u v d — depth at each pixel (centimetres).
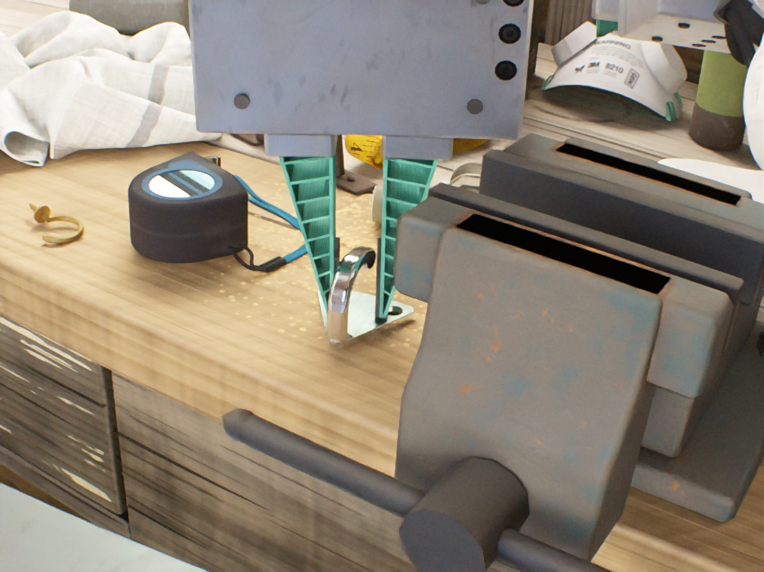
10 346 59.0
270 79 37.9
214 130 39.2
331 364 44.7
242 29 36.6
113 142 62.5
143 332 46.7
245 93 38.2
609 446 28.2
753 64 37.1
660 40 52.8
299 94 38.2
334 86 38.0
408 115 38.7
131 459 57.1
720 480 37.1
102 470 59.1
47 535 41.6
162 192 50.3
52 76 62.6
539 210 34.2
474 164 57.4
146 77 65.3
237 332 46.4
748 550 35.8
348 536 49.6
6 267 50.9
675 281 27.9
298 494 50.3
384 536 48.2
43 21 74.1
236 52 37.2
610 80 72.1
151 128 62.8
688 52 88.8
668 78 73.0
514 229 29.9
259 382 43.8
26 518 42.3
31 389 59.7
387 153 41.2
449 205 31.0
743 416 40.7
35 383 59.1
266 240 54.1
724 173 60.3
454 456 30.9
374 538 48.7
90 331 49.0
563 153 35.3
